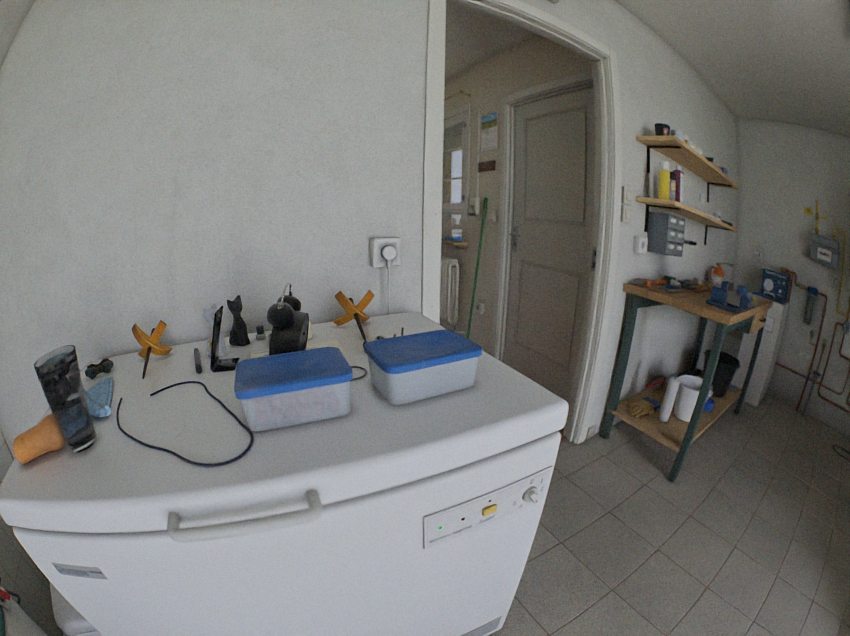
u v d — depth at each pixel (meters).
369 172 0.918
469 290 2.994
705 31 0.941
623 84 1.223
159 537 0.298
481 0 0.836
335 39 0.716
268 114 0.729
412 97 0.887
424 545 0.500
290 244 0.887
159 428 0.413
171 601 0.321
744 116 1.797
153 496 0.289
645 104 1.327
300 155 0.814
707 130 1.694
